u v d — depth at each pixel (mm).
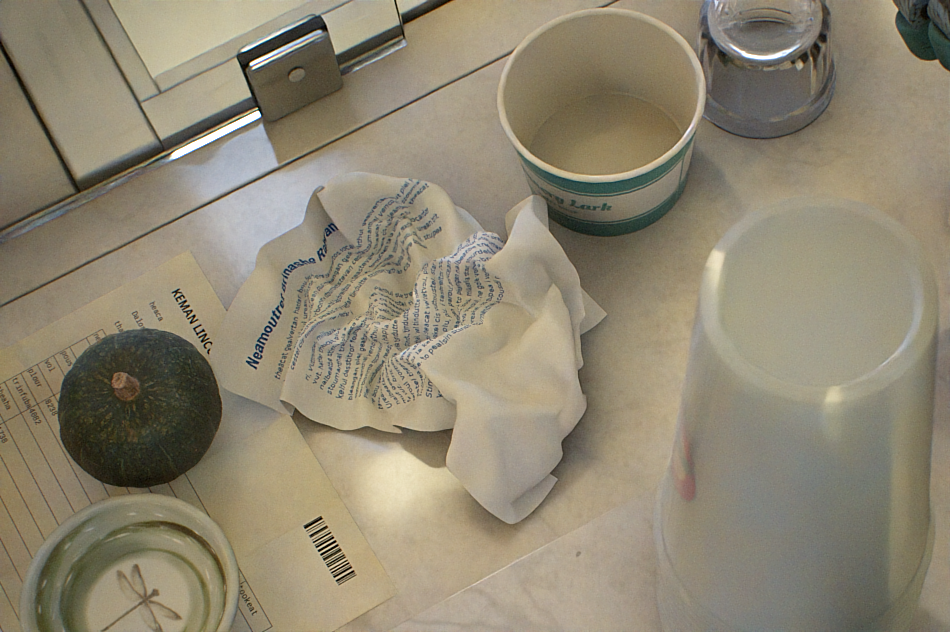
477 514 814
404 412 815
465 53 913
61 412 805
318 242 846
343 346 848
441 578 803
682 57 838
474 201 879
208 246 879
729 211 866
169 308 866
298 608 801
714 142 882
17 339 866
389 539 812
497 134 893
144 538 809
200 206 889
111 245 883
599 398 832
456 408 808
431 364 797
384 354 844
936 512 709
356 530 814
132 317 866
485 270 803
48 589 797
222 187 892
